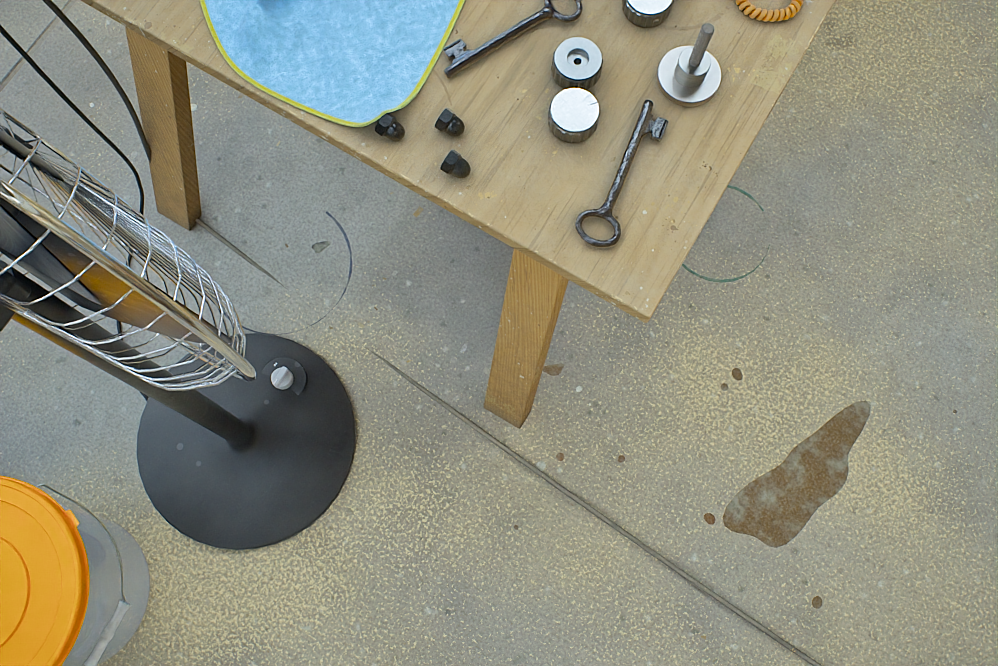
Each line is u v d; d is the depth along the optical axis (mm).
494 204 711
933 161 1527
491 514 1373
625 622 1333
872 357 1438
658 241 703
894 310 1459
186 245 1483
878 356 1439
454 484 1384
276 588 1343
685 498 1380
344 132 726
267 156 1525
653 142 725
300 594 1341
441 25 750
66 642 1043
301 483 1360
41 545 1080
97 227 704
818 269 1476
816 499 1380
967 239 1491
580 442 1402
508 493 1381
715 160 721
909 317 1456
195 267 533
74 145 1529
